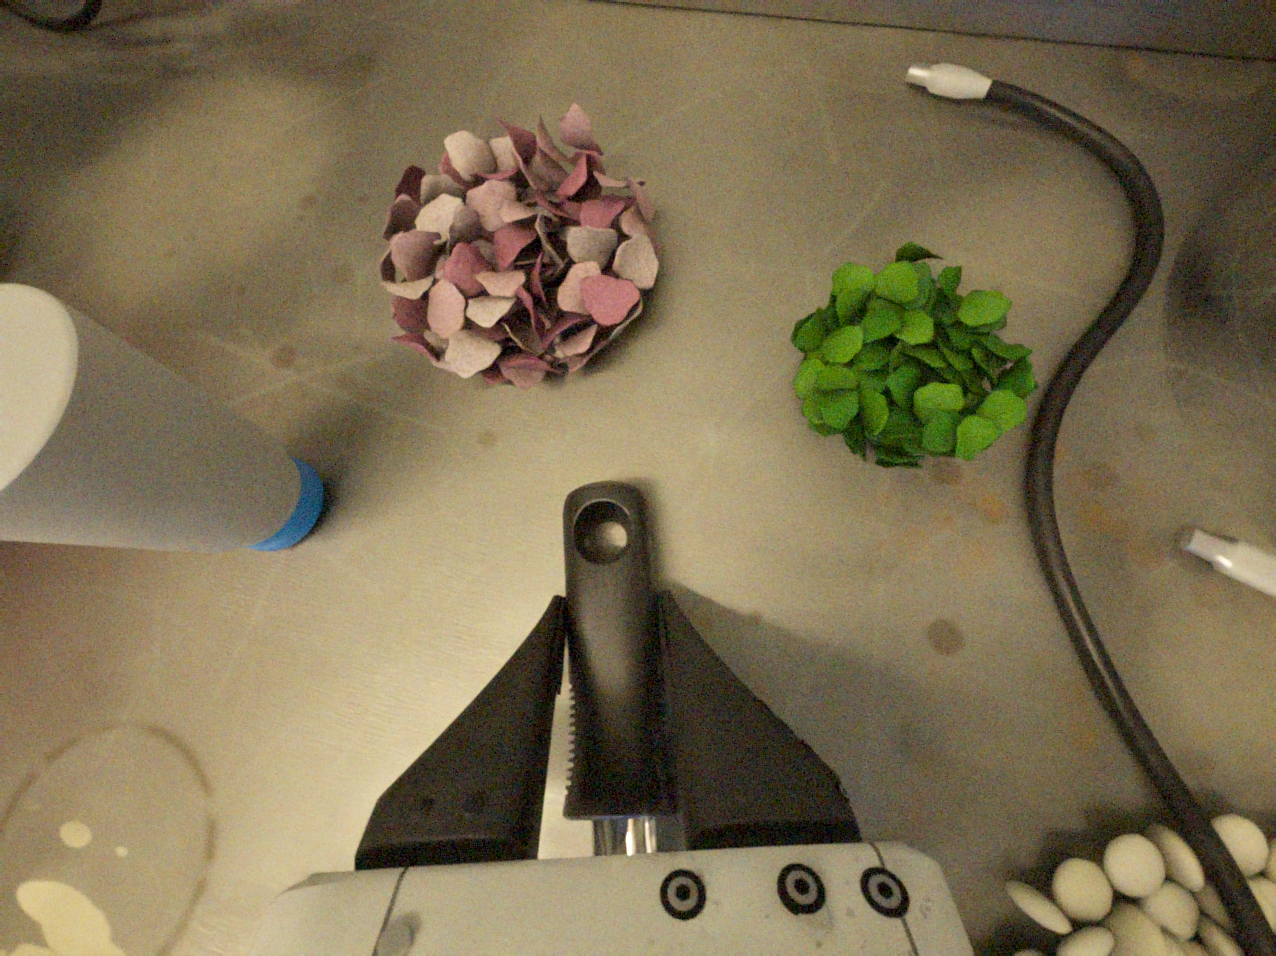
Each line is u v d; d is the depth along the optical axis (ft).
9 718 0.722
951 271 0.673
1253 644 0.614
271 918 0.338
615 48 0.945
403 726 0.673
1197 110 0.806
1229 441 0.636
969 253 0.777
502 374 0.746
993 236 0.781
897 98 0.862
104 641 0.739
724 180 0.850
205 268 0.896
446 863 0.389
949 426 0.629
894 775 0.611
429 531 0.739
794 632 0.661
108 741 0.702
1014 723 0.614
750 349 0.768
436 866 0.358
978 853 0.584
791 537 0.692
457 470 0.759
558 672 0.563
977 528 0.675
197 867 0.651
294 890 0.349
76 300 0.903
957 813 0.596
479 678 0.681
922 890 0.339
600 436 0.753
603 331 0.757
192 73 1.025
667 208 0.845
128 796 0.681
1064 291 0.748
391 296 0.848
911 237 0.793
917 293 0.667
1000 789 0.598
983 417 0.639
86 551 0.777
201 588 0.746
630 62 0.933
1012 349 0.664
